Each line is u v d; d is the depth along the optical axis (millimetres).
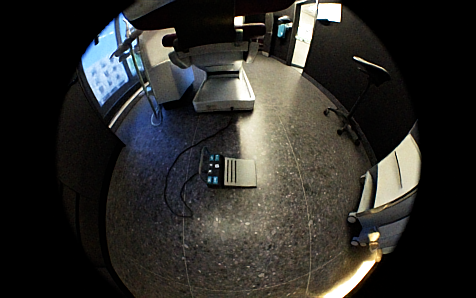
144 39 207
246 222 398
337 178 487
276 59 2483
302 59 1877
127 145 605
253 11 123
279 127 690
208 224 388
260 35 271
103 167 341
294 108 835
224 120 713
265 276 246
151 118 750
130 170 493
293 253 301
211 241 347
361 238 163
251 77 1205
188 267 259
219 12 115
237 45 309
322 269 200
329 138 664
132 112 891
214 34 206
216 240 351
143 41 216
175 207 415
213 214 413
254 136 641
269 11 117
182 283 191
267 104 836
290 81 1255
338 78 789
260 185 487
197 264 276
